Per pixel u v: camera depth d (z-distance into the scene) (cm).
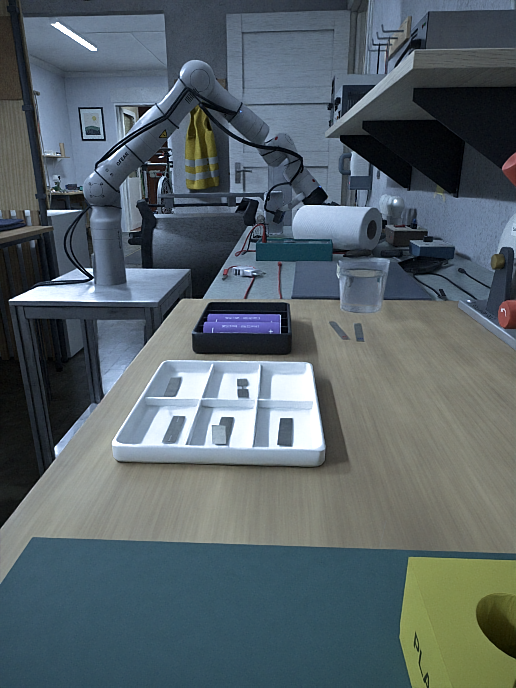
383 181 218.4
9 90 227.8
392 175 172.8
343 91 145.3
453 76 66.4
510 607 14.2
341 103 146.4
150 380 35.0
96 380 188.9
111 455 27.8
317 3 350.6
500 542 21.1
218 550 20.5
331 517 22.7
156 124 132.0
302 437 29.0
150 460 26.8
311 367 37.0
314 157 360.0
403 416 32.0
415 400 34.3
